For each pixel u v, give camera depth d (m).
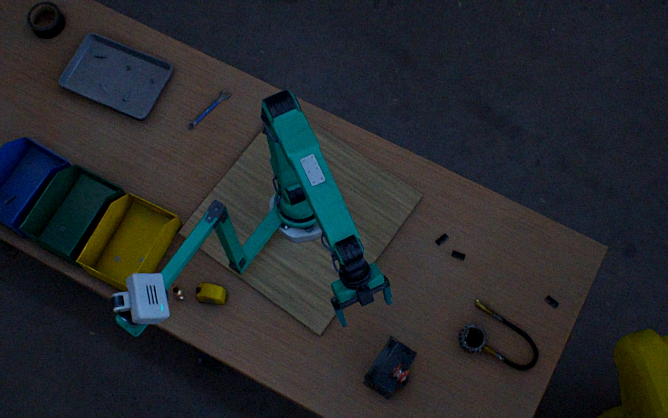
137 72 2.517
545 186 3.280
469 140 3.352
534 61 3.467
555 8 3.551
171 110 2.473
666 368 1.751
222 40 3.527
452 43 3.502
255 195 2.364
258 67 3.480
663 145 3.330
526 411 2.164
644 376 1.756
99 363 3.078
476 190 2.371
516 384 2.187
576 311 2.249
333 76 3.460
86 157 2.427
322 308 2.252
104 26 2.575
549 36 3.506
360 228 2.326
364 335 2.238
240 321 2.257
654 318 3.097
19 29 2.578
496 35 3.512
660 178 3.283
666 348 1.767
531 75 3.445
